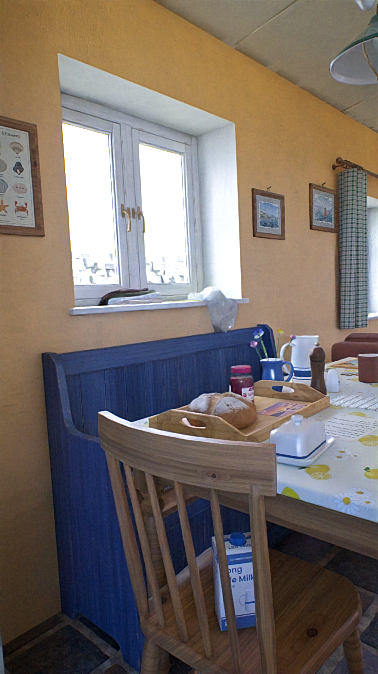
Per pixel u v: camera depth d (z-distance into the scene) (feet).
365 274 10.467
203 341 6.919
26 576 5.058
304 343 5.318
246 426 3.678
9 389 4.860
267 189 8.290
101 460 4.507
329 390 4.947
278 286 8.643
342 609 3.051
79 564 4.989
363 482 2.612
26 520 5.041
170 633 2.909
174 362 6.553
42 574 5.201
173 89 6.502
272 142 8.367
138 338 6.150
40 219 5.000
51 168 5.148
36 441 5.103
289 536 6.786
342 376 5.833
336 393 4.893
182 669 4.456
